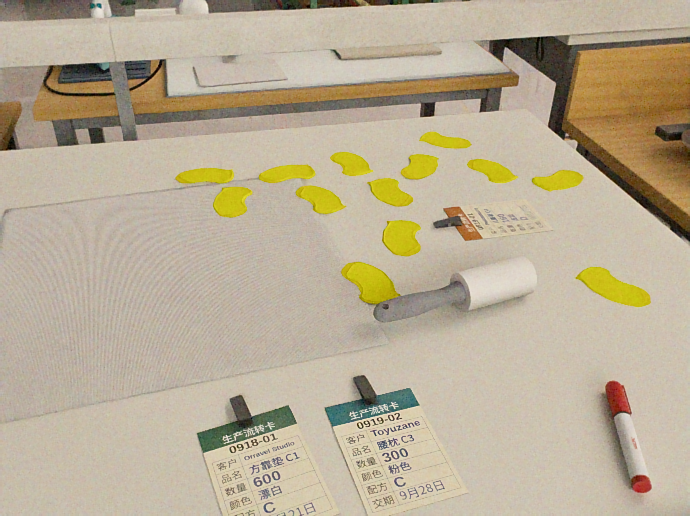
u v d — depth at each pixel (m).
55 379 0.758
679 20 1.707
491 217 1.066
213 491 0.641
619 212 1.086
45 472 0.657
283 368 0.779
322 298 0.887
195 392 0.746
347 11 1.511
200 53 1.477
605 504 0.635
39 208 1.068
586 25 1.654
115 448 0.681
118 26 1.408
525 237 1.020
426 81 1.725
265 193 1.120
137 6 5.370
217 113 1.674
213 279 0.919
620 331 0.842
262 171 1.189
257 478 0.652
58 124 1.595
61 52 1.411
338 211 1.077
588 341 0.826
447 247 0.995
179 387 0.752
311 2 4.217
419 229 1.034
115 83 1.470
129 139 1.546
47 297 0.881
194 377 0.763
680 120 1.531
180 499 0.633
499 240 1.013
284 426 0.706
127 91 1.486
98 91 1.633
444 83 1.734
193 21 1.437
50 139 3.294
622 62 1.479
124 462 0.667
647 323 0.856
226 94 1.631
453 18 1.566
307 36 1.510
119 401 0.734
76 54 1.420
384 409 0.727
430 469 0.663
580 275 0.936
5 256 0.957
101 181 1.150
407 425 0.709
